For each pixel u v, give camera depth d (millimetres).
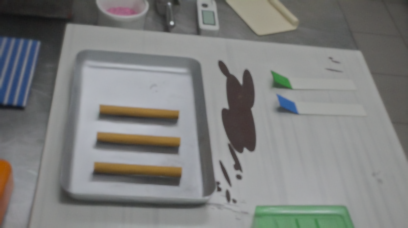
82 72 841
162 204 695
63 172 682
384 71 2578
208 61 912
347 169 786
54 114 776
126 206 684
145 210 684
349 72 949
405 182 785
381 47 2716
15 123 796
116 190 696
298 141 811
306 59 957
